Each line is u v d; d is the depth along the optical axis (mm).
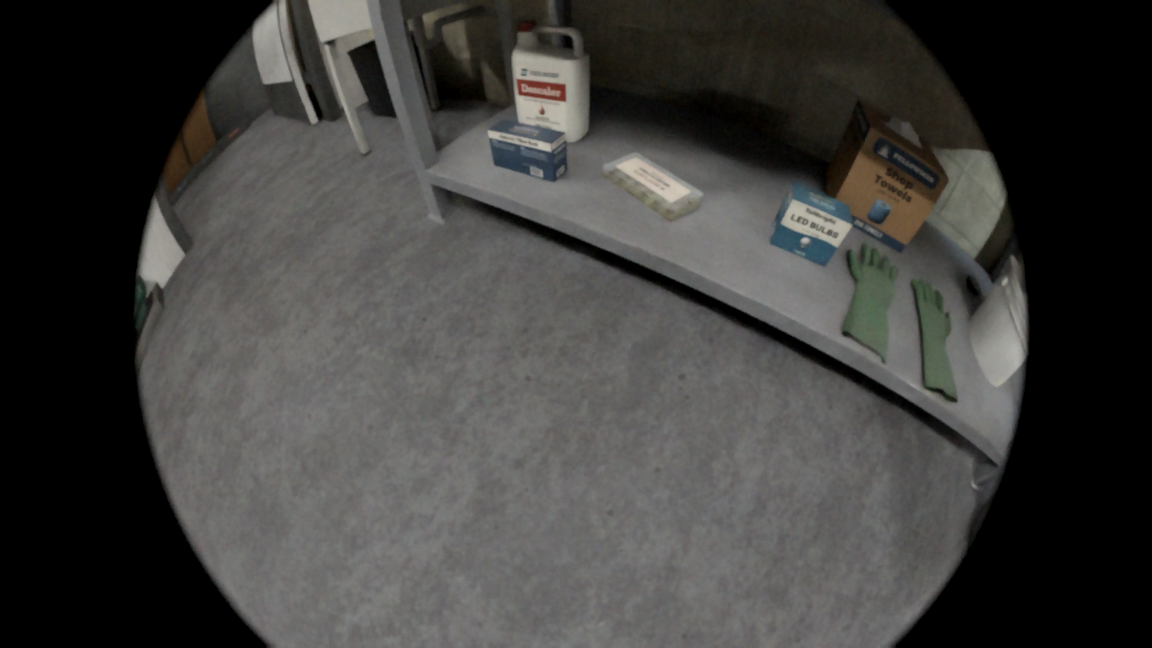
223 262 903
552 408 645
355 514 522
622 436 616
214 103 1364
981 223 596
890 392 640
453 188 789
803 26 612
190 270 904
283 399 637
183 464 498
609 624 441
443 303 777
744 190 743
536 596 467
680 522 531
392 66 557
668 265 624
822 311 557
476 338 727
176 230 858
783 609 429
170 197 1296
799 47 669
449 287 802
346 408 634
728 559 491
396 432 613
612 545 514
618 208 693
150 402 565
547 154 688
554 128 813
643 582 479
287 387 653
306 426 607
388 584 459
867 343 501
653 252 626
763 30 689
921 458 545
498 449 602
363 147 1158
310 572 446
